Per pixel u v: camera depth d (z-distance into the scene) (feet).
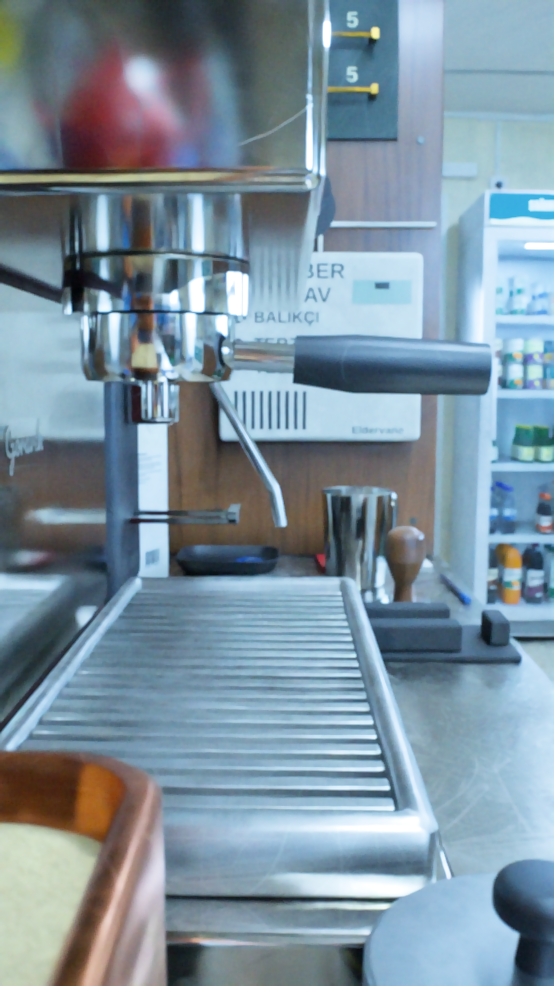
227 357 1.294
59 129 0.796
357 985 0.898
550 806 1.609
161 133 0.794
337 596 2.038
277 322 3.725
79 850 0.577
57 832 0.592
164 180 0.804
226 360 1.291
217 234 1.043
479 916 0.742
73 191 0.817
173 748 1.161
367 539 3.303
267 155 0.795
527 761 1.808
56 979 0.372
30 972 0.434
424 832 0.945
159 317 1.220
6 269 1.350
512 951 0.694
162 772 1.107
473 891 0.780
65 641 1.820
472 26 10.493
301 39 0.781
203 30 0.782
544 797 1.646
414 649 2.496
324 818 0.956
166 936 0.900
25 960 0.444
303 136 0.792
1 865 0.549
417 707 2.120
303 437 3.789
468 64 11.777
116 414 2.561
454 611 3.029
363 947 0.893
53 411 1.718
